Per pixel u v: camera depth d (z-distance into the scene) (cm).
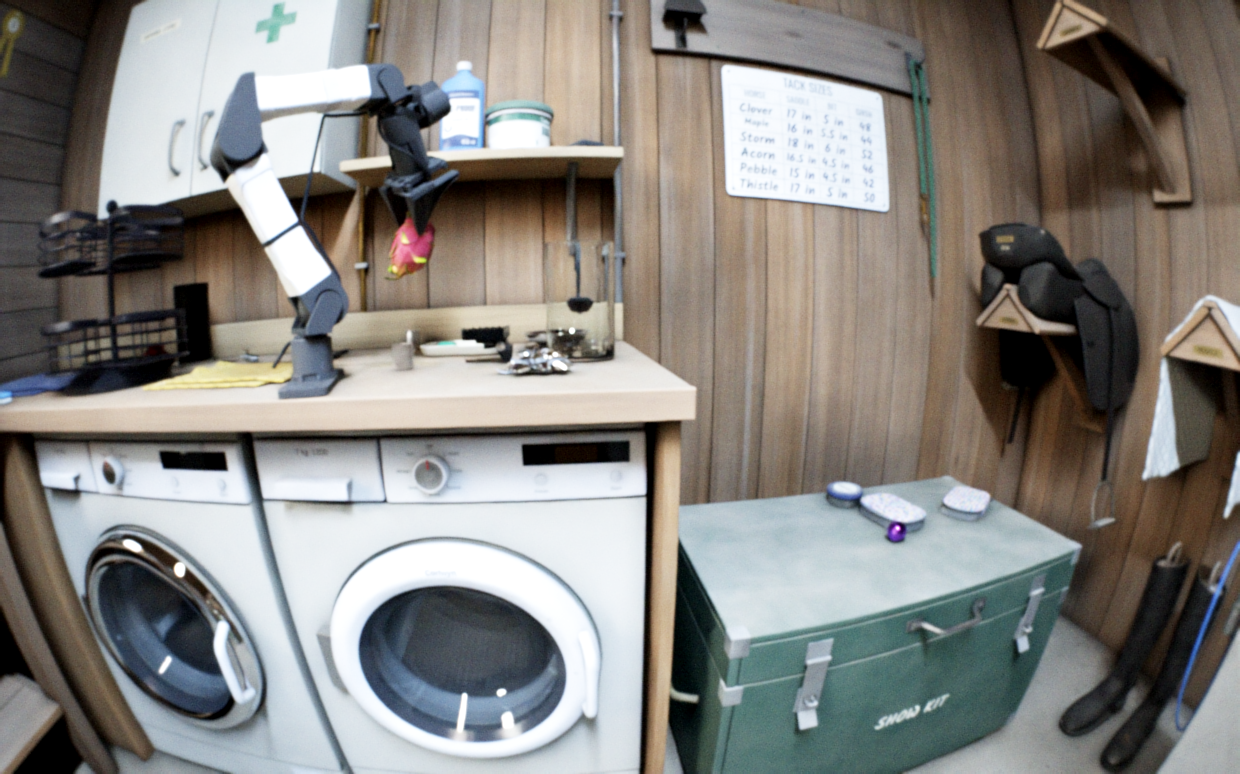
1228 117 50.0
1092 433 120.8
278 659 71.3
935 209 131.4
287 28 82.4
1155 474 68.5
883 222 130.3
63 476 57.3
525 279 122.9
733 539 99.4
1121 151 94.2
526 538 73.9
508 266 121.9
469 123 100.8
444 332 120.9
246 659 67.1
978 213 133.3
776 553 92.6
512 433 71.0
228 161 49.5
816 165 124.4
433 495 70.7
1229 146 53.1
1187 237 76.8
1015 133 129.6
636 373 74.4
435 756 80.8
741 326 131.3
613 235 123.3
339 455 68.0
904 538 93.6
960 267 135.8
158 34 75.3
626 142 119.1
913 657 74.6
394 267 82.8
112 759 64.0
